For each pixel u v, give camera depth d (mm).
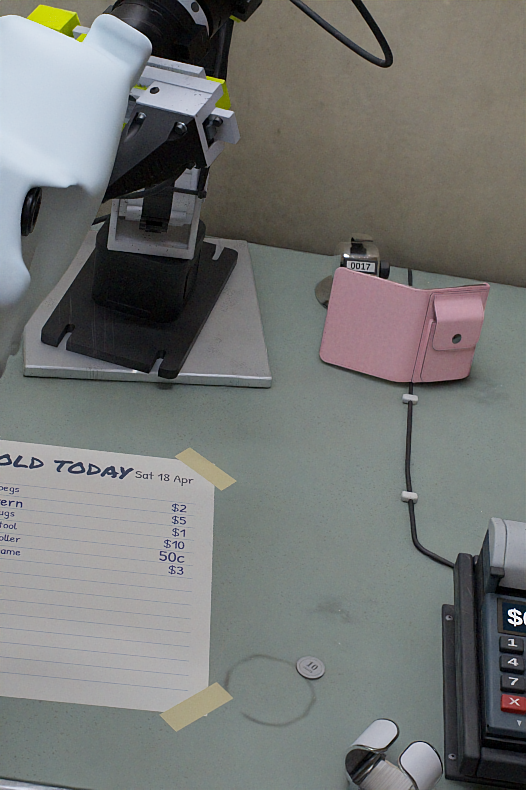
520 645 1239
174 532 1408
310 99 1672
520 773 1196
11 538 1375
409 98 1664
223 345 1594
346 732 1272
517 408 1607
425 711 1299
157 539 1399
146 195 1444
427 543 1444
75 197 876
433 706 1304
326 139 1697
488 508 1491
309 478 1486
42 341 1557
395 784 1232
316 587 1384
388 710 1294
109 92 893
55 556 1367
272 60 1649
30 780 1196
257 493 1461
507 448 1559
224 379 1561
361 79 1655
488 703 1205
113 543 1388
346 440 1533
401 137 1691
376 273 1663
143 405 1529
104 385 1542
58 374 1537
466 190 1722
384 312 1574
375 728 1219
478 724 1213
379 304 1573
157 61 1063
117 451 1476
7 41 893
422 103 1667
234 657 1313
